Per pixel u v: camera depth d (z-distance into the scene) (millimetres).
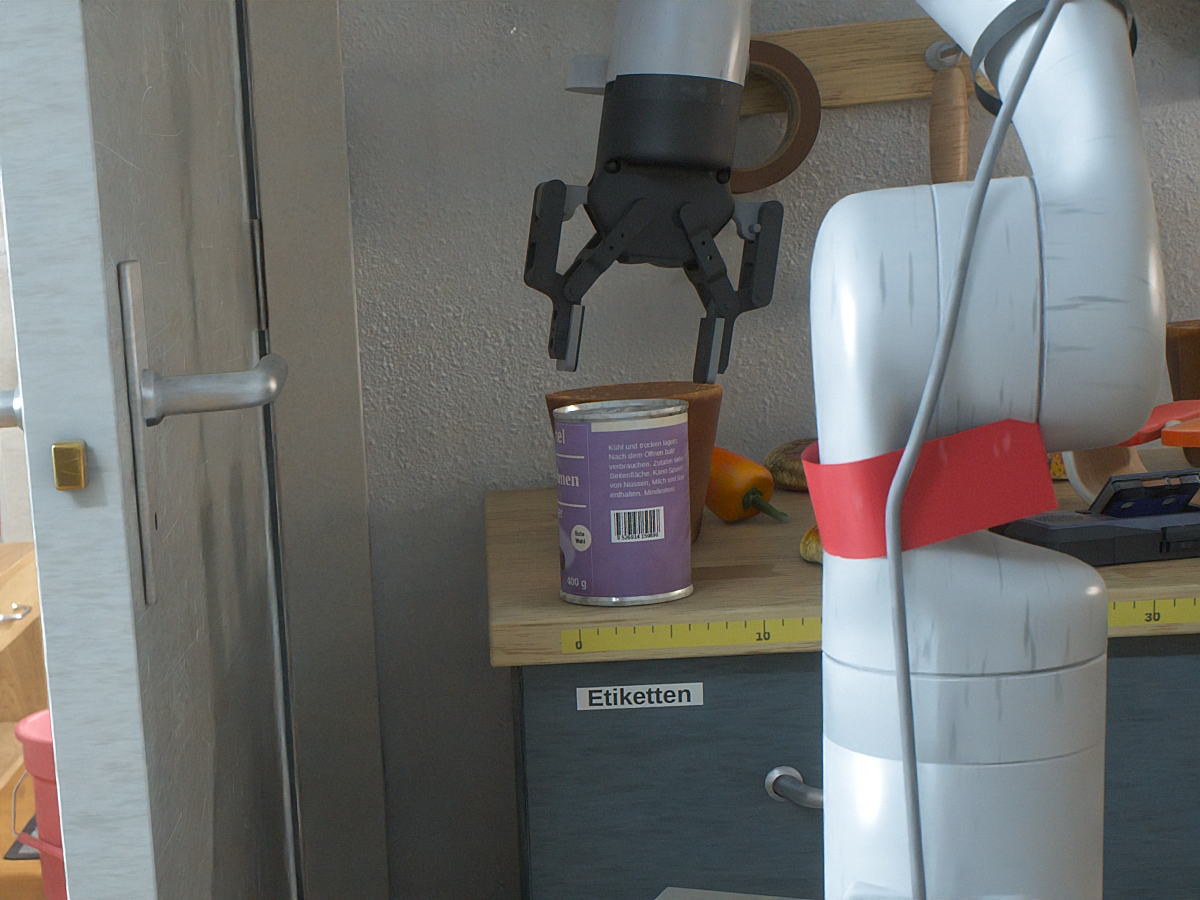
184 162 1190
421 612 1755
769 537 1365
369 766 1776
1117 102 669
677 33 1122
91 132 834
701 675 1178
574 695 1193
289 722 1841
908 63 1575
